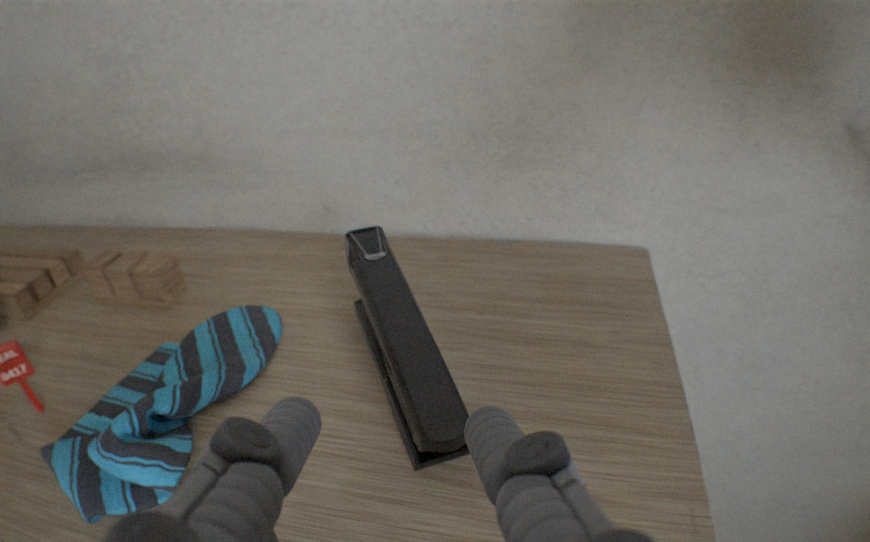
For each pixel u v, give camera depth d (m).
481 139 0.441
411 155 0.464
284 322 0.389
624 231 0.461
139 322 0.402
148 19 0.437
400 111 0.442
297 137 0.478
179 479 0.270
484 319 0.375
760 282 0.458
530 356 0.338
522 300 0.393
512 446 0.115
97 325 0.402
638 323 0.360
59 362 0.364
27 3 0.447
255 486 0.093
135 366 0.355
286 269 0.458
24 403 0.327
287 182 0.510
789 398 0.526
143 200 0.566
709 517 0.232
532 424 0.289
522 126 0.426
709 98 0.378
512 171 0.452
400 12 0.393
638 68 0.379
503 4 0.374
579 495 0.093
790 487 0.605
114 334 0.390
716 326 0.496
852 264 0.424
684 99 0.383
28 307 0.414
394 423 0.296
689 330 0.506
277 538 0.222
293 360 0.350
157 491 0.261
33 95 0.512
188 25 0.434
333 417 0.303
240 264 0.471
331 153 0.481
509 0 0.371
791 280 0.449
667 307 0.497
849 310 0.450
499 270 0.433
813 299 0.454
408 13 0.393
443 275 0.432
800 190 0.400
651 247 0.464
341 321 0.385
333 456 0.279
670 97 0.385
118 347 0.375
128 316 0.410
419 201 0.490
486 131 0.436
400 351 0.271
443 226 0.500
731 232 0.437
